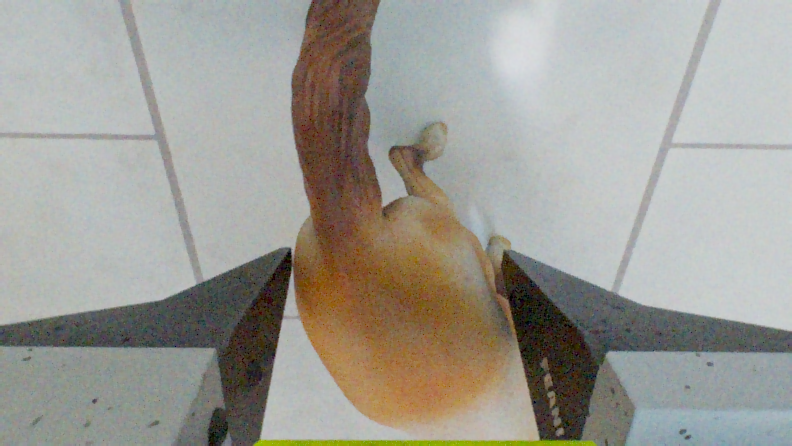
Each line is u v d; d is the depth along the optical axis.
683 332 0.084
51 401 0.065
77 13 0.196
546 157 0.228
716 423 0.067
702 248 0.256
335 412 0.336
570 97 0.212
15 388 0.067
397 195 0.240
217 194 0.241
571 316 0.090
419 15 0.195
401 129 0.221
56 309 0.286
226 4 0.193
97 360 0.072
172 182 0.238
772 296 0.273
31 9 0.195
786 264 0.261
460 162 0.230
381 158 0.229
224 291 0.100
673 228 0.249
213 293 0.099
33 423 0.062
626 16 0.194
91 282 0.274
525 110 0.216
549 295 0.101
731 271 0.264
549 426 0.098
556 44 0.200
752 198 0.239
